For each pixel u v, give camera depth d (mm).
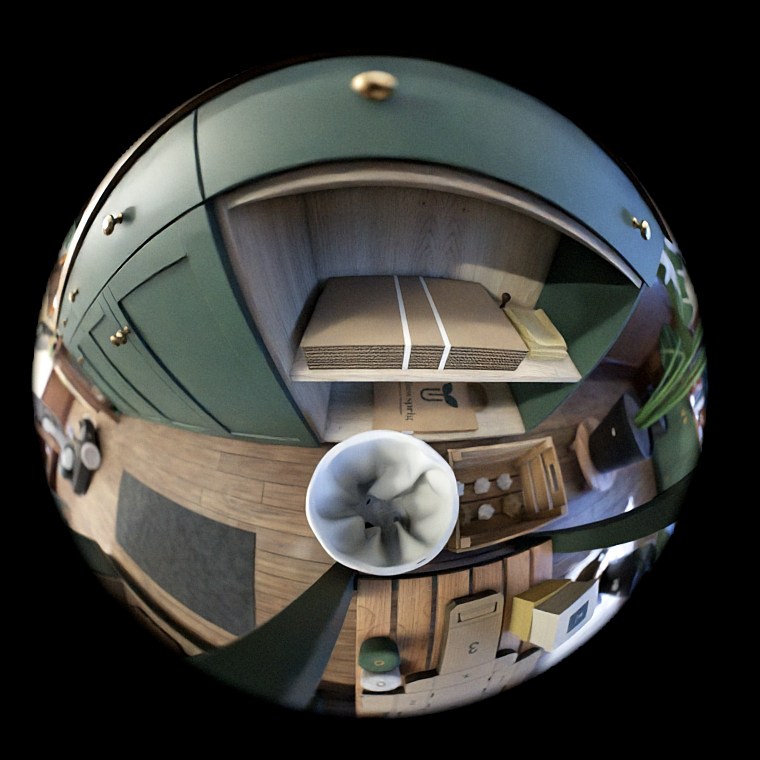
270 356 313
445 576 286
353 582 302
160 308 202
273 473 632
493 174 93
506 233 359
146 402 461
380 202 345
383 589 278
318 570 437
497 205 305
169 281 172
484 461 568
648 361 571
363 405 682
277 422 494
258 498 572
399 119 63
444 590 264
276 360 327
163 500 488
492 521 494
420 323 352
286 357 352
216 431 578
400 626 213
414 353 333
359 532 379
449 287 446
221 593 313
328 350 332
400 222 383
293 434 552
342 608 170
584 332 321
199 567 356
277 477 624
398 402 649
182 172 61
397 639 188
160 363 304
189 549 391
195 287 190
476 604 205
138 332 229
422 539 308
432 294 420
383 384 693
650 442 220
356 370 366
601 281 224
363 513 549
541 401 516
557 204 91
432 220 371
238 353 284
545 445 442
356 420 649
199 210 109
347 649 240
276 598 354
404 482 402
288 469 644
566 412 724
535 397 548
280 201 237
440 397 655
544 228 310
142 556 261
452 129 64
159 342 259
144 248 112
